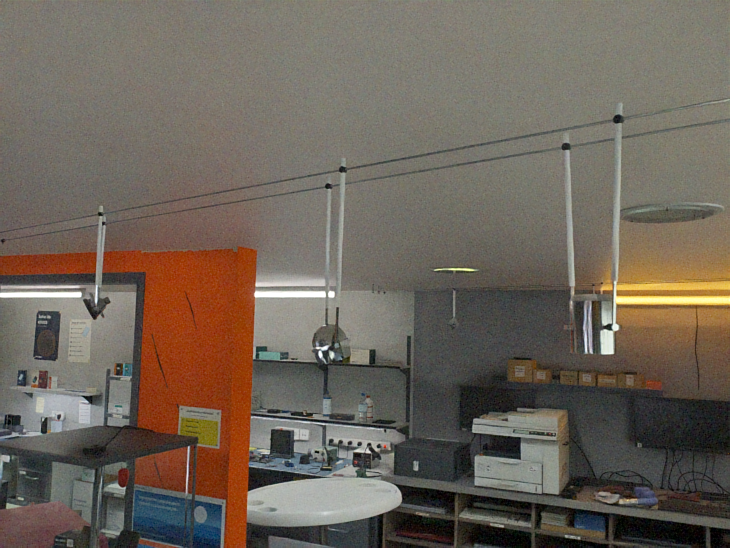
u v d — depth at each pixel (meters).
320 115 0.867
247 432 2.363
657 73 0.702
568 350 4.307
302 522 3.072
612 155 1.029
